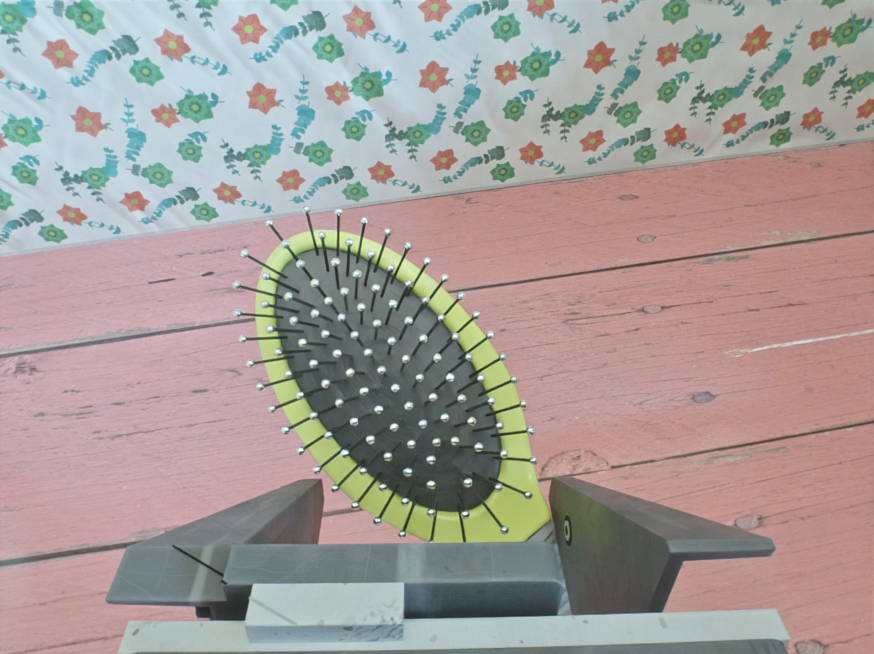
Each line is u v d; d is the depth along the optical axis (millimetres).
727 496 445
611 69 593
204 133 578
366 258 208
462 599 100
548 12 543
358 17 522
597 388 509
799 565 412
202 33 512
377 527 443
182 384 529
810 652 378
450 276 596
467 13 534
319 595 95
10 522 455
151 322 576
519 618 98
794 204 640
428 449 195
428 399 184
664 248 607
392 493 190
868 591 399
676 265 592
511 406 188
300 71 549
